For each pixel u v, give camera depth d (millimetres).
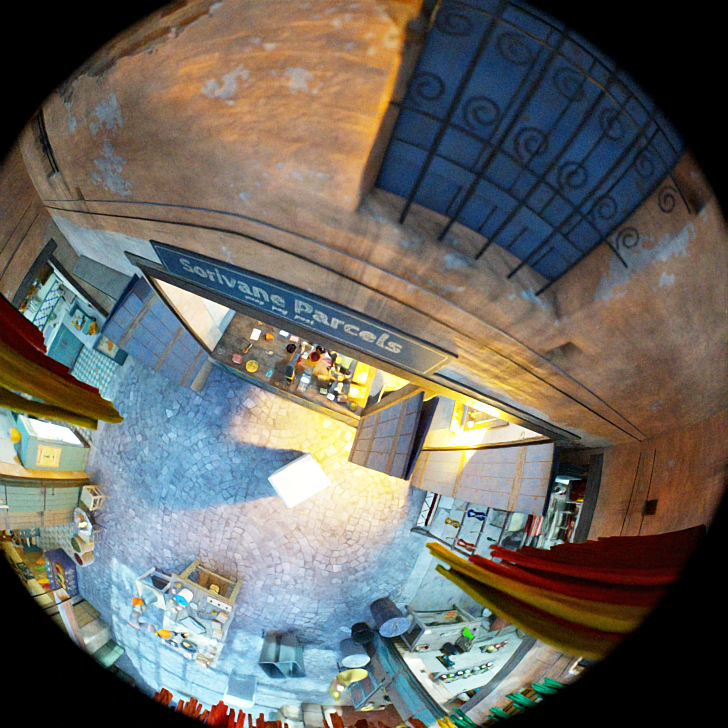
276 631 1939
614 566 204
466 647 1389
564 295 549
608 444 1098
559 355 679
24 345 283
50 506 1011
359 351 1155
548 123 234
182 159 443
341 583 2505
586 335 520
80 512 1501
